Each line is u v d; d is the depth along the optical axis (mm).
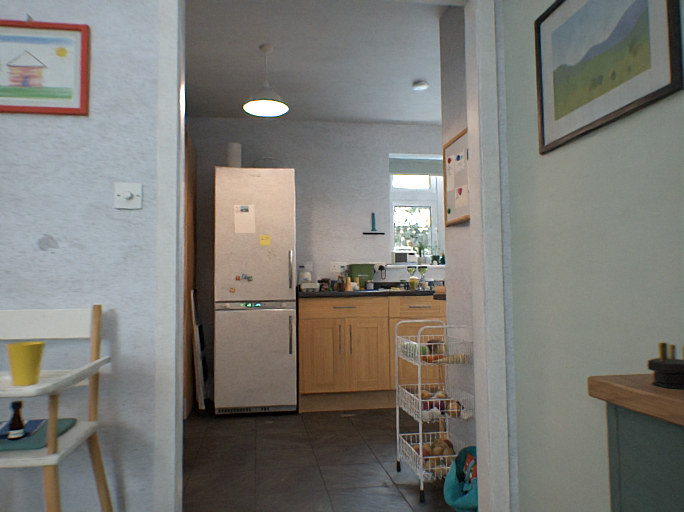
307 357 3938
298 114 4484
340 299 4003
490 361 1836
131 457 1651
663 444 607
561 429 1576
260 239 3889
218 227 3849
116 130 1707
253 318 3847
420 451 2301
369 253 4674
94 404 1538
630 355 1284
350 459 2863
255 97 3099
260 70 3567
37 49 1677
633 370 1273
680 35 1123
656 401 591
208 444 3170
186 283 3839
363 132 4736
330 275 4609
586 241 1454
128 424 1656
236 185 3889
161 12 1739
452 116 2719
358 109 4376
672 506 594
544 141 1648
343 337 3989
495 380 1834
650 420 627
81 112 1676
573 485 1517
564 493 1562
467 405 2534
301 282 4364
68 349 1643
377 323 4037
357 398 4026
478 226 1902
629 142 1285
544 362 1669
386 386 4015
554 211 1610
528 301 1766
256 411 3842
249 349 3828
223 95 4021
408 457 2612
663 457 607
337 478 2581
